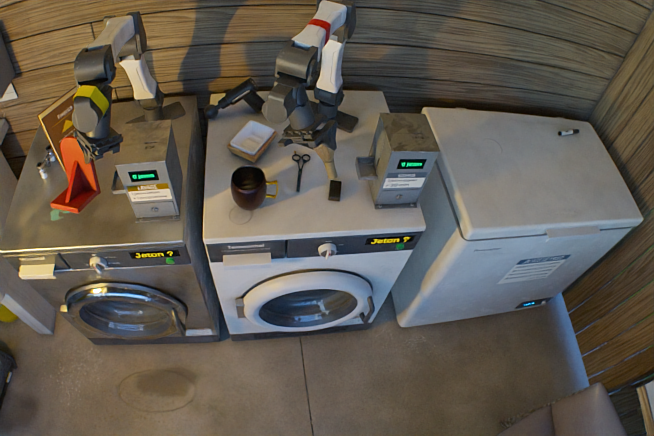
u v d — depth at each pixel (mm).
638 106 1397
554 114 1709
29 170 1088
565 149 1467
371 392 1733
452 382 1793
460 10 1227
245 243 1092
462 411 1722
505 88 1553
